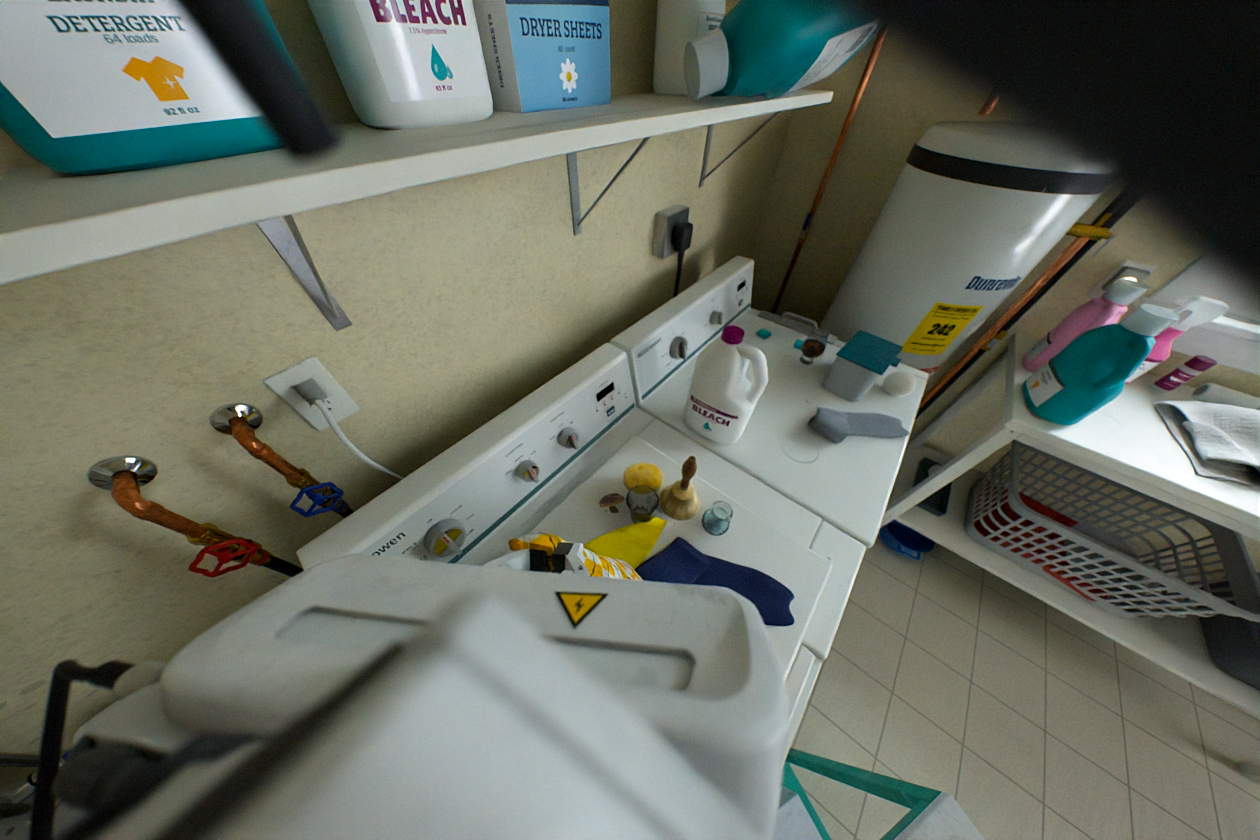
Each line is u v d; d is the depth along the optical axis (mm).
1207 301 776
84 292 301
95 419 343
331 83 357
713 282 991
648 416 845
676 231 918
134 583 433
